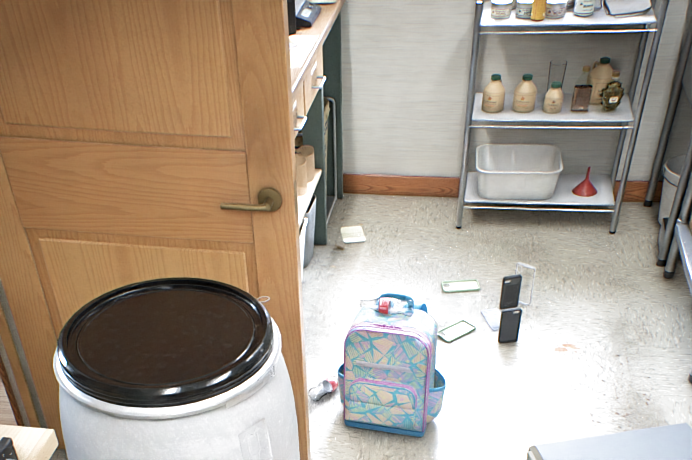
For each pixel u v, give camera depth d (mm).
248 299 1813
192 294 1850
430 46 3955
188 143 2175
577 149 4131
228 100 2089
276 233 2280
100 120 2174
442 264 3850
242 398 1628
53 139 2234
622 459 2182
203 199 2255
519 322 3302
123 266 2431
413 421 2845
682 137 4031
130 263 2421
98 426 1641
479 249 3942
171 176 2230
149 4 1985
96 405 1611
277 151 2139
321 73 3503
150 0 1979
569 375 3186
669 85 3906
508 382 3166
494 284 3702
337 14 3684
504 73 3975
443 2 3839
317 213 3923
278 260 2330
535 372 3207
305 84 3210
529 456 2205
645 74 3572
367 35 3970
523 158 4148
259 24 1966
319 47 3354
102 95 2134
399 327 2727
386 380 2821
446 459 2851
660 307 3513
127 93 2119
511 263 3833
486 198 4005
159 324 1762
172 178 2233
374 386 2806
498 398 3094
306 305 3622
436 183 4324
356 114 4195
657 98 3945
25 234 2420
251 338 1711
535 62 3927
